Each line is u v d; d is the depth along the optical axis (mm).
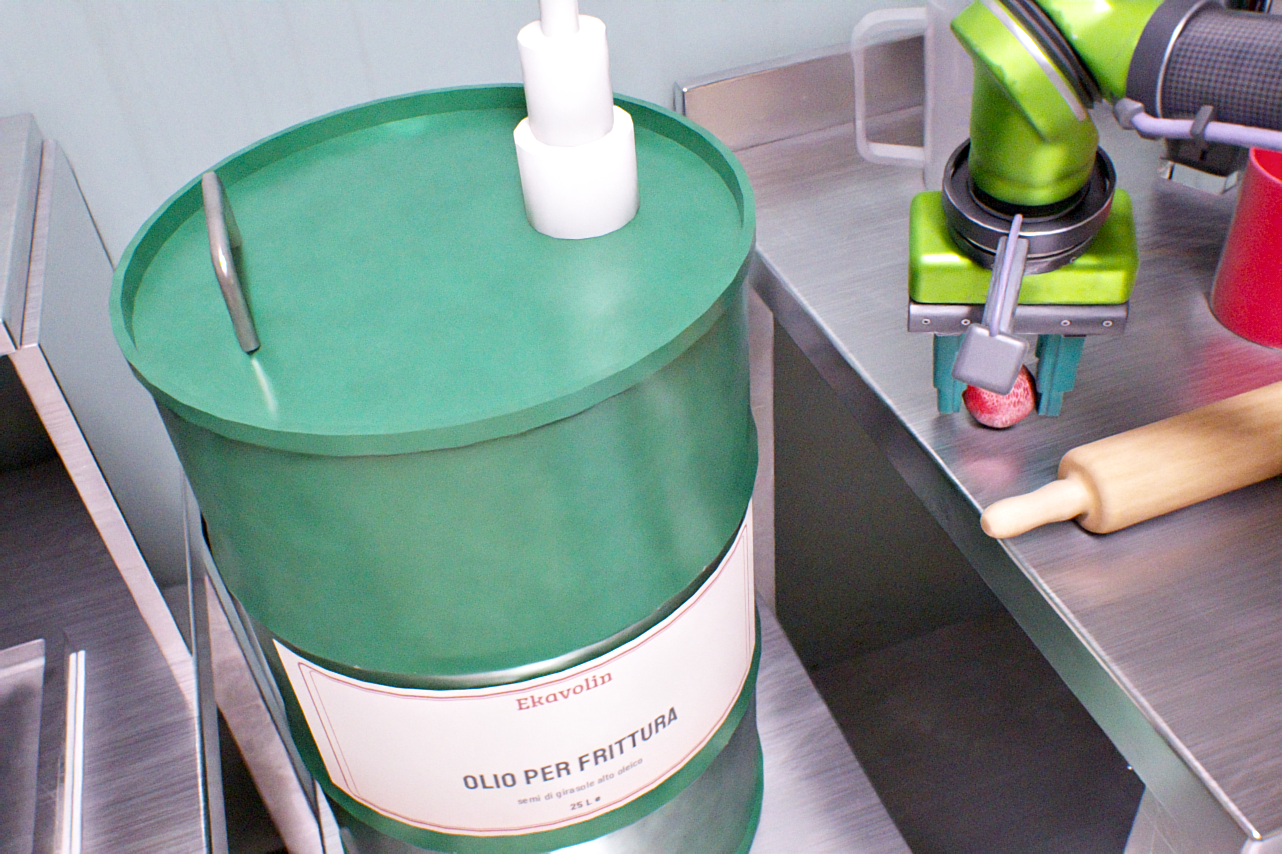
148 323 522
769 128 887
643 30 848
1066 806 1164
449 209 572
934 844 1148
